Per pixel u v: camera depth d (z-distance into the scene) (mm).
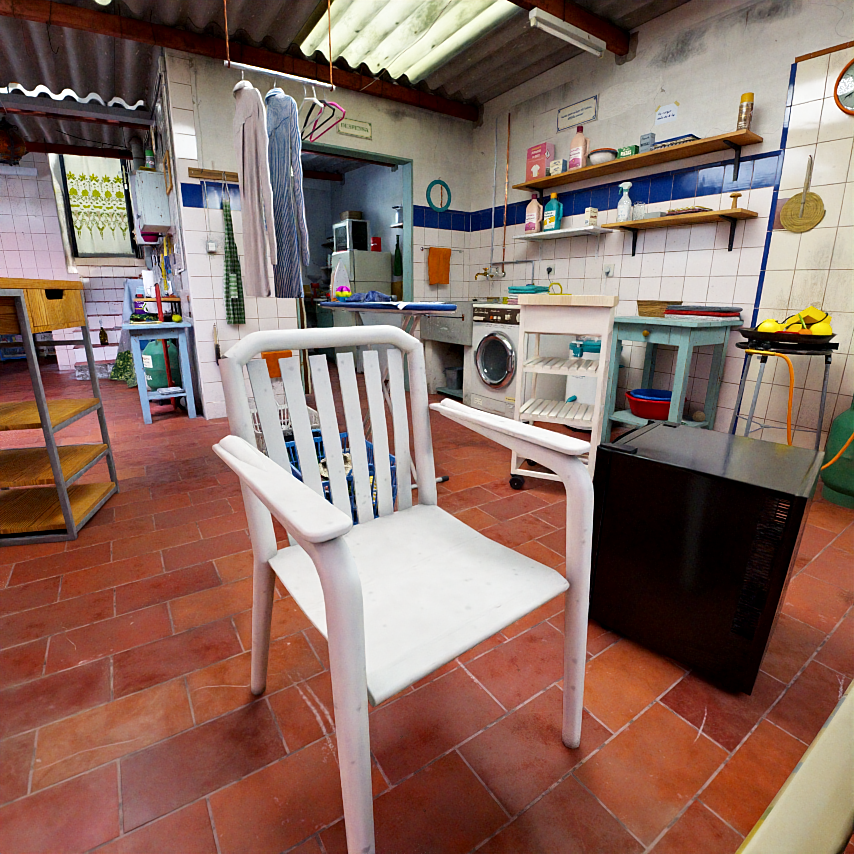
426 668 638
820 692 1055
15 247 5198
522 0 2307
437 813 815
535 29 2869
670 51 2606
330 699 1060
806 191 2185
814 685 1077
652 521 1122
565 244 3478
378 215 5743
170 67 2793
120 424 3315
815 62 2064
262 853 746
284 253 1925
